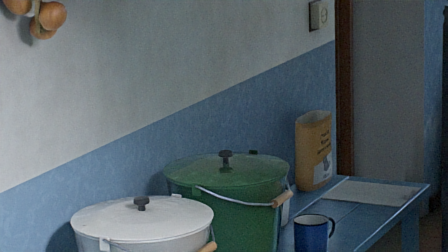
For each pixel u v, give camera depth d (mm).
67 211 2746
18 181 2577
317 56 3935
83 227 2541
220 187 2802
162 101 3083
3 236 2545
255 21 3517
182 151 3194
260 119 3595
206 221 2558
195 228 2519
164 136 3105
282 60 3700
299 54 3808
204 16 3244
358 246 3217
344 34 4969
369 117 5041
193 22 3194
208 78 3290
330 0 3994
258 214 2849
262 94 3595
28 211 2616
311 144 3649
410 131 4980
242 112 3487
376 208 3512
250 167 2893
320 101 3985
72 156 2747
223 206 2820
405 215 3679
